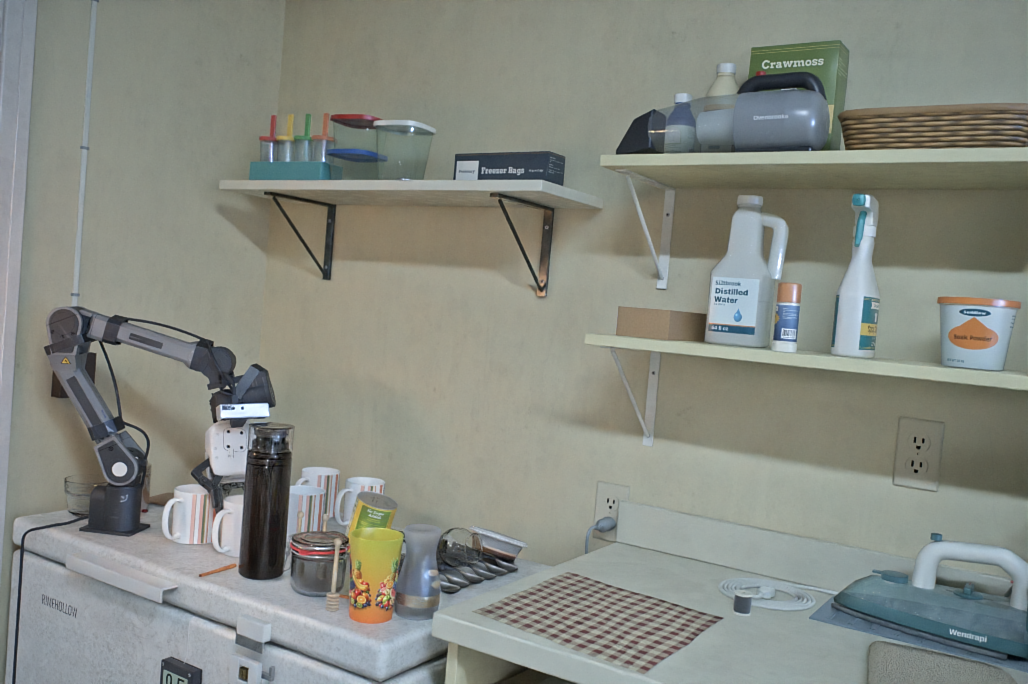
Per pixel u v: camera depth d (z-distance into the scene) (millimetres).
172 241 2103
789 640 1307
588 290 1852
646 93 1790
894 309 1546
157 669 1564
